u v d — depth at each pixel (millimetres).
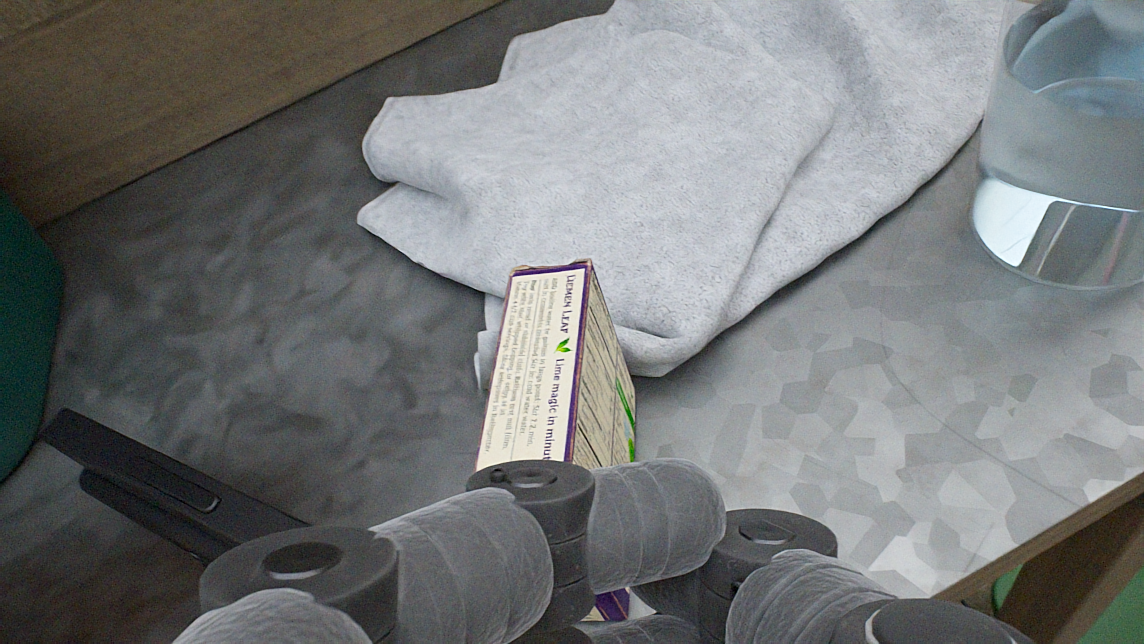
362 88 480
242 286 387
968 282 277
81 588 295
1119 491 229
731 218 288
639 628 136
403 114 409
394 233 369
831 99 347
